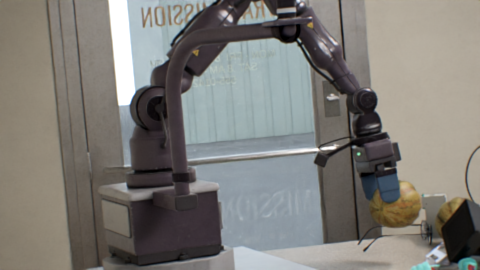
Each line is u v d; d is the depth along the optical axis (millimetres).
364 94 2392
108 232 2392
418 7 4219
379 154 2374
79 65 4134
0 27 4048
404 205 2382
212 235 2286
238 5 2346
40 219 4105
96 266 4126
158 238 2250
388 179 2366
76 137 4090
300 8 2369
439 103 4250
